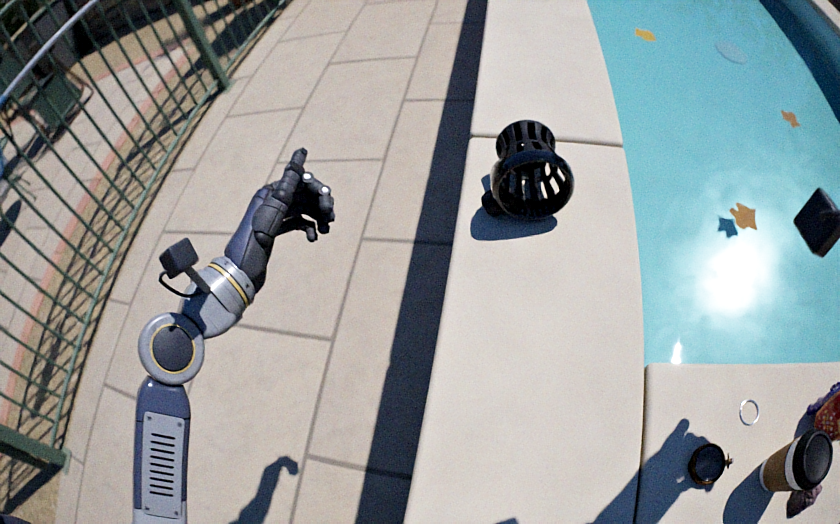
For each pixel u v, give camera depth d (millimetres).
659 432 412
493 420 459
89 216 1656
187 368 349
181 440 336
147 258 1411
